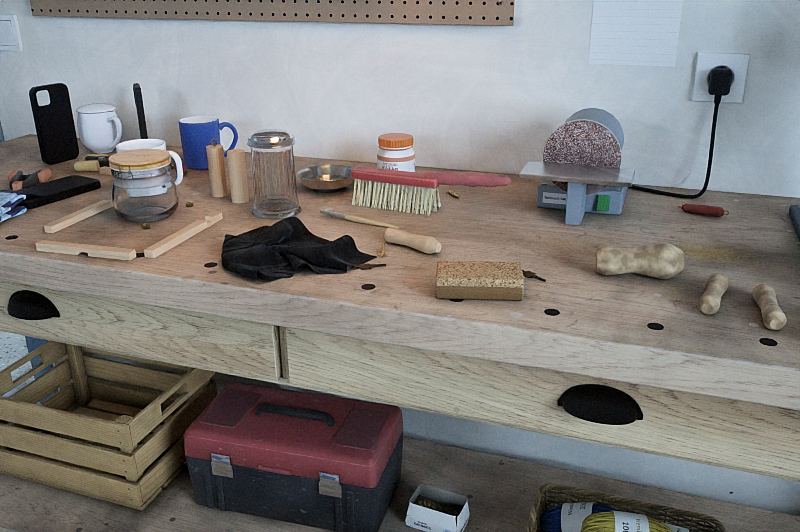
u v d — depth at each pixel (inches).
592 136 47.20
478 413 39.69
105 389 72.80
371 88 60.00
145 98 67.54
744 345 32.88
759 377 31.63
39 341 83.36
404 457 66.17
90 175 59.33
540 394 38.01
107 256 43.05
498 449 68.61
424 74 58.13
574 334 33.99
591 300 37.26
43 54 69.54
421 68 58.04
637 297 37.52
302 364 42.46
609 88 53.95
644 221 47.96
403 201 50.20
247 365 43.87
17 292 48.01
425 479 63.39
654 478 64.30
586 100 54.79
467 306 36.78
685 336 33.70
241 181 51.79
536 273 40.44
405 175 49.66
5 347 105.74
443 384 39.76
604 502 56.58
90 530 58.19
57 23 67.77
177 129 67.61
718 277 37.38
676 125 53.35
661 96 52.98
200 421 59.11
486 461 65.53
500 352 35.37
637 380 33.55
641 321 35.10
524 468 64.59
